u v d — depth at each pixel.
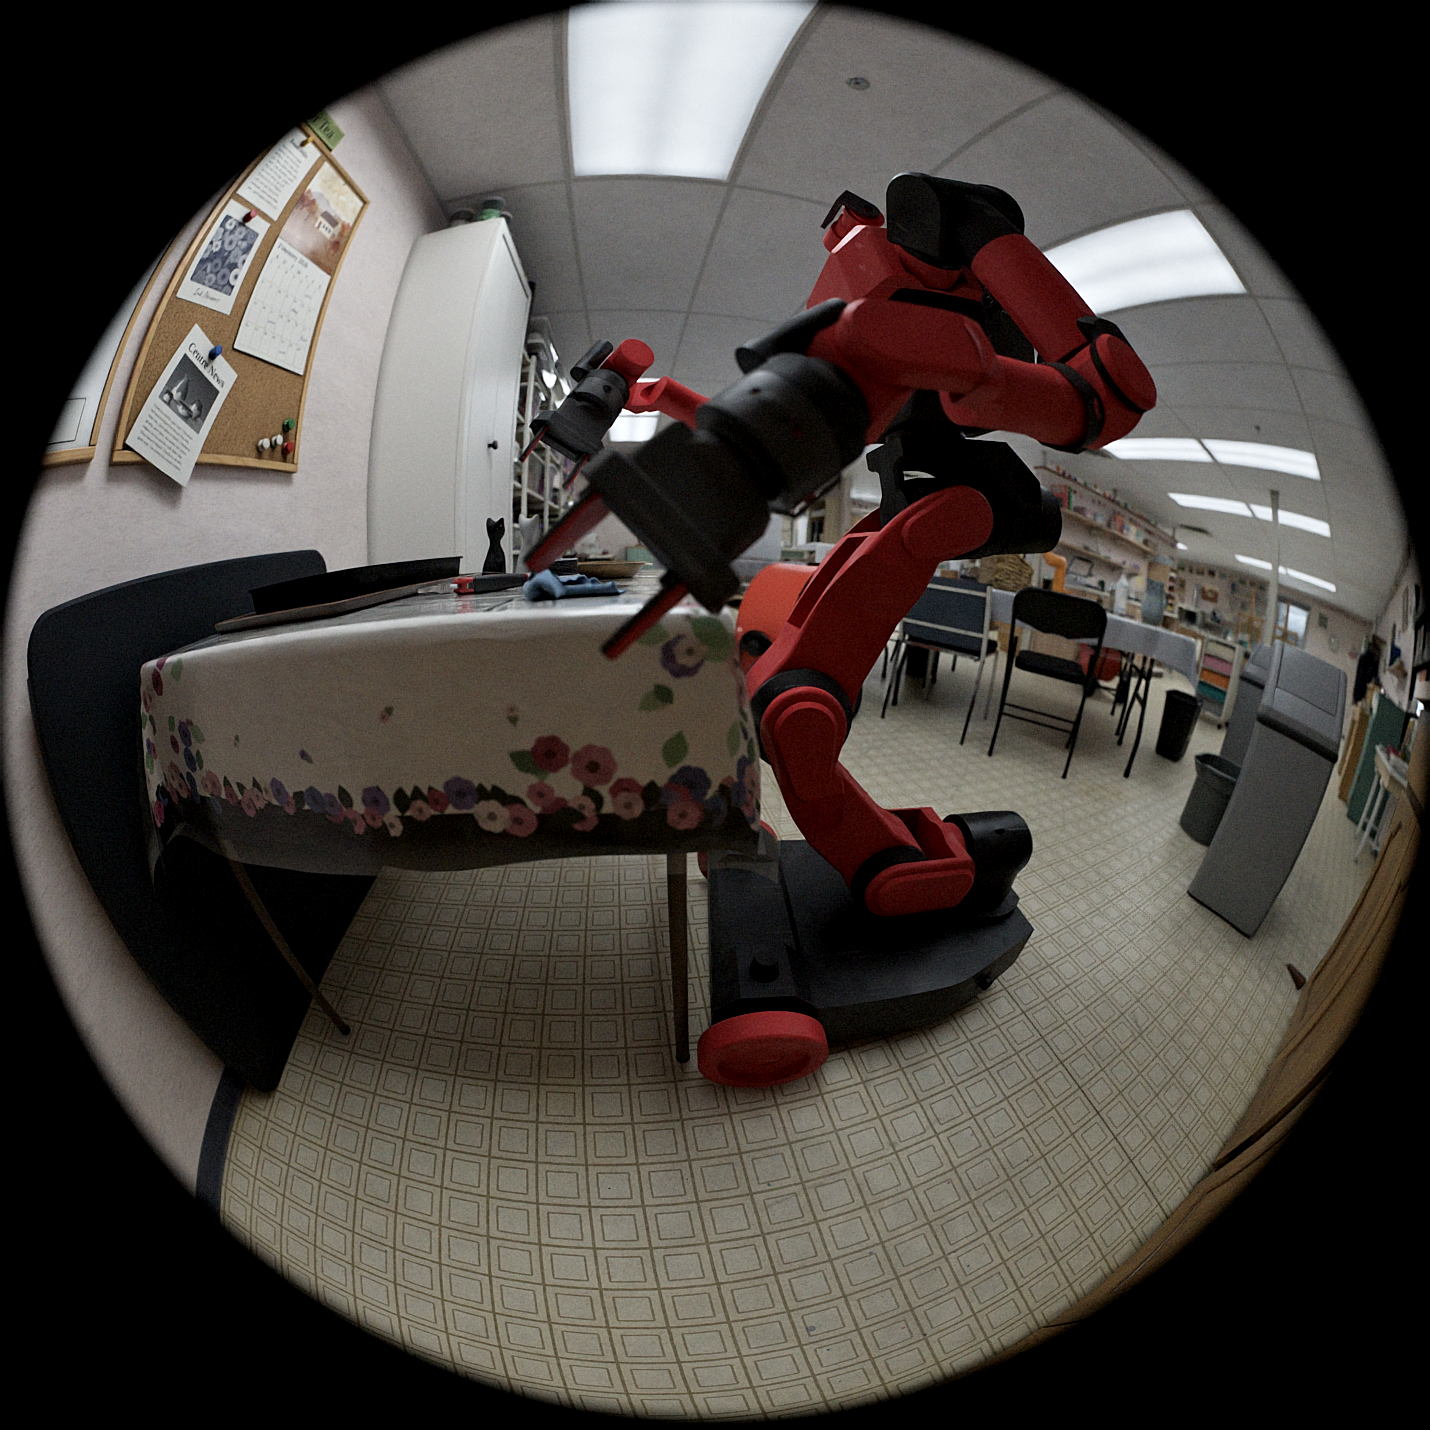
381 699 0.310
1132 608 3.444
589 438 0.570
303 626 0.323
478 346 0.953
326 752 0.310
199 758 0.270
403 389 0.908
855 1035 0.611
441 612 0.341
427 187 0.509
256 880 0.481
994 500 0.498
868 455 0.575
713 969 0.638
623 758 0.367
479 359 0.991
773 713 0.550
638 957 0.846
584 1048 0.621
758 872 0.856
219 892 0.372
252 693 0.276
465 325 0.876
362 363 0.756
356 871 0.845
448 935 0.819
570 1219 0.304
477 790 0.353
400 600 0.487
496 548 0.683
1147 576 4.148
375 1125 0.347
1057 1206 0.203
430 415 0.966
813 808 0.611
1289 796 0.454
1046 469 3.399
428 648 0.309
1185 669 1.212
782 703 0.546
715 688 0.364
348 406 0.772
